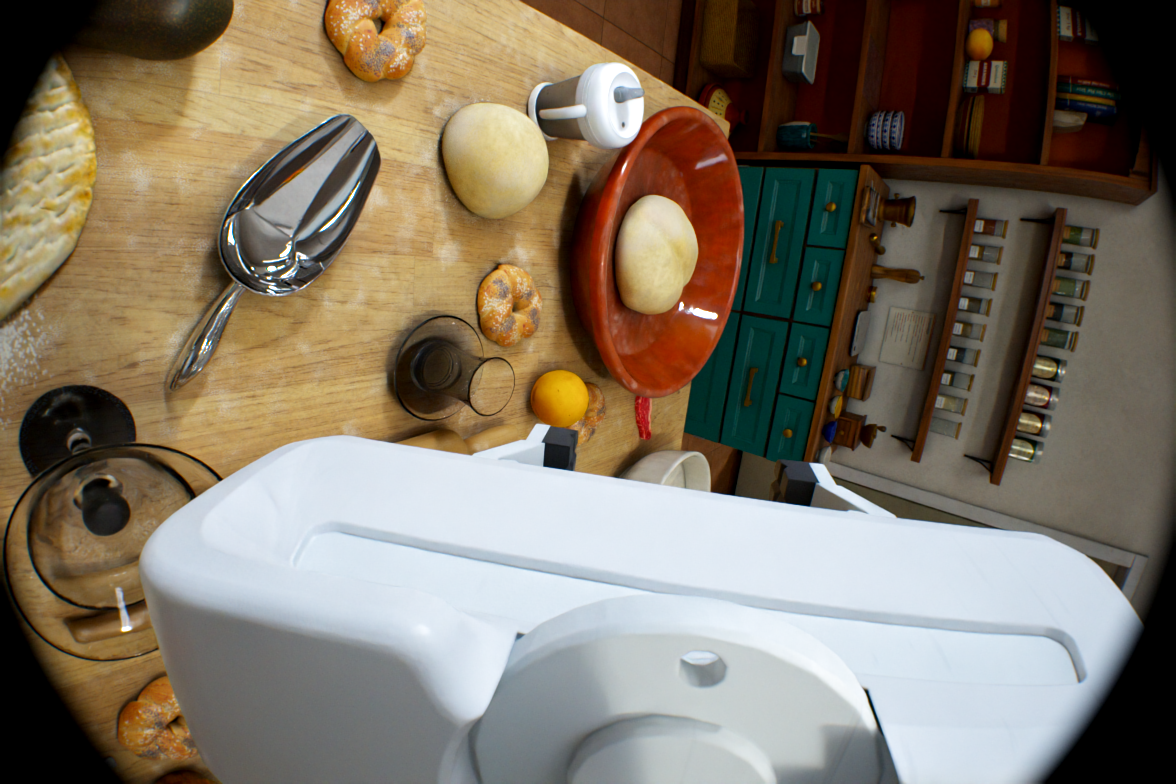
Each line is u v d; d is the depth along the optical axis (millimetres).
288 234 408
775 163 2057
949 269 1923
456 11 479
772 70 1946
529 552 100
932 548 110
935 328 1979
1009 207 1768
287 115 390
